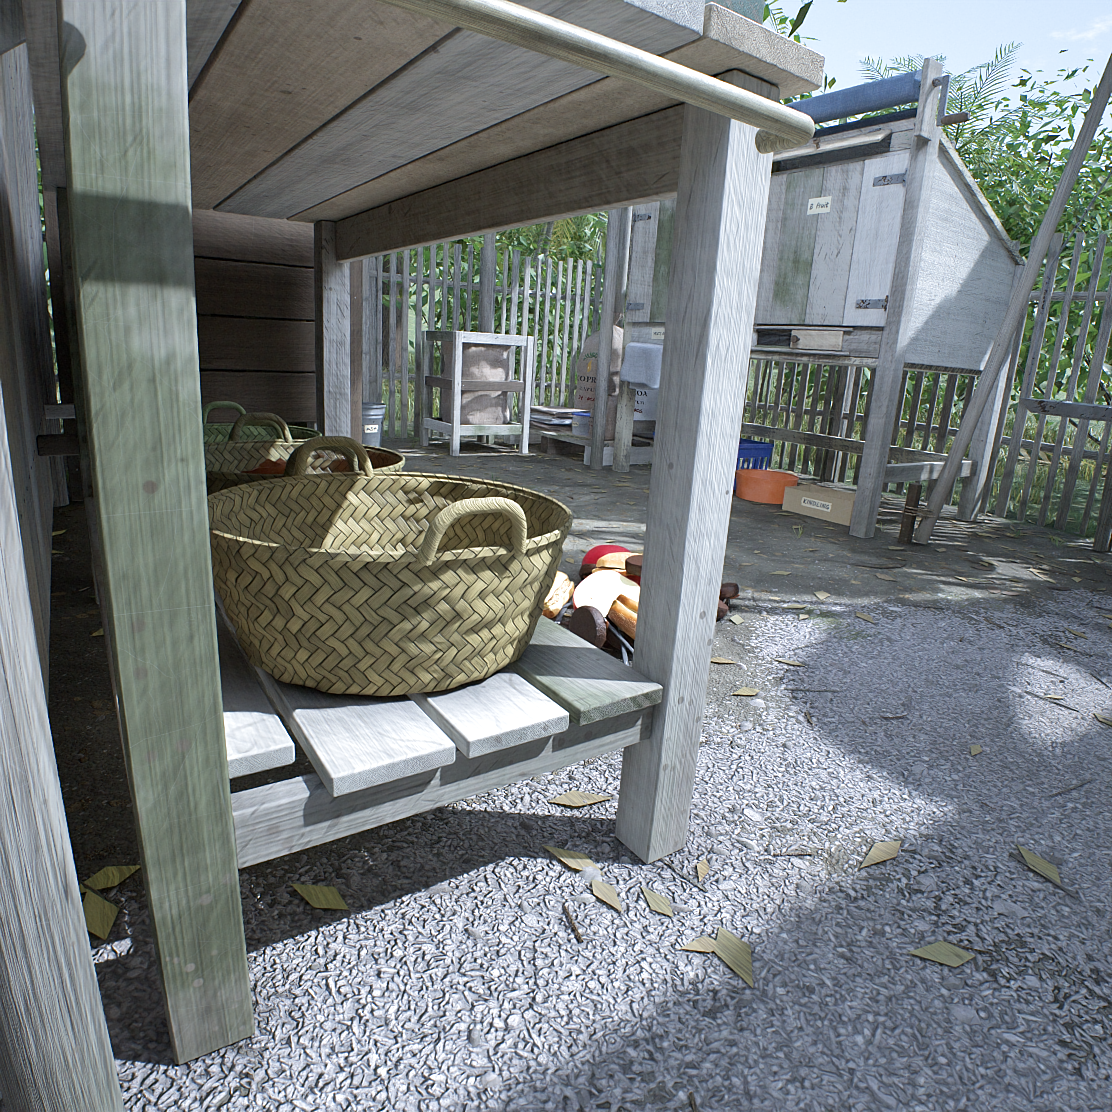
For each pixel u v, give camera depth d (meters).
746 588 1.861
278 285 1.645
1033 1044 0.606
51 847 0.412
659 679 0.766
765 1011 0.635
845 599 1.822
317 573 0.610
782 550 2.267
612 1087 0.558
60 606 1.447
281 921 0.702
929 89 2.076
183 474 0.442
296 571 0.609
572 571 1.911
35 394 1.691
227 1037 0.563
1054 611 1.828
